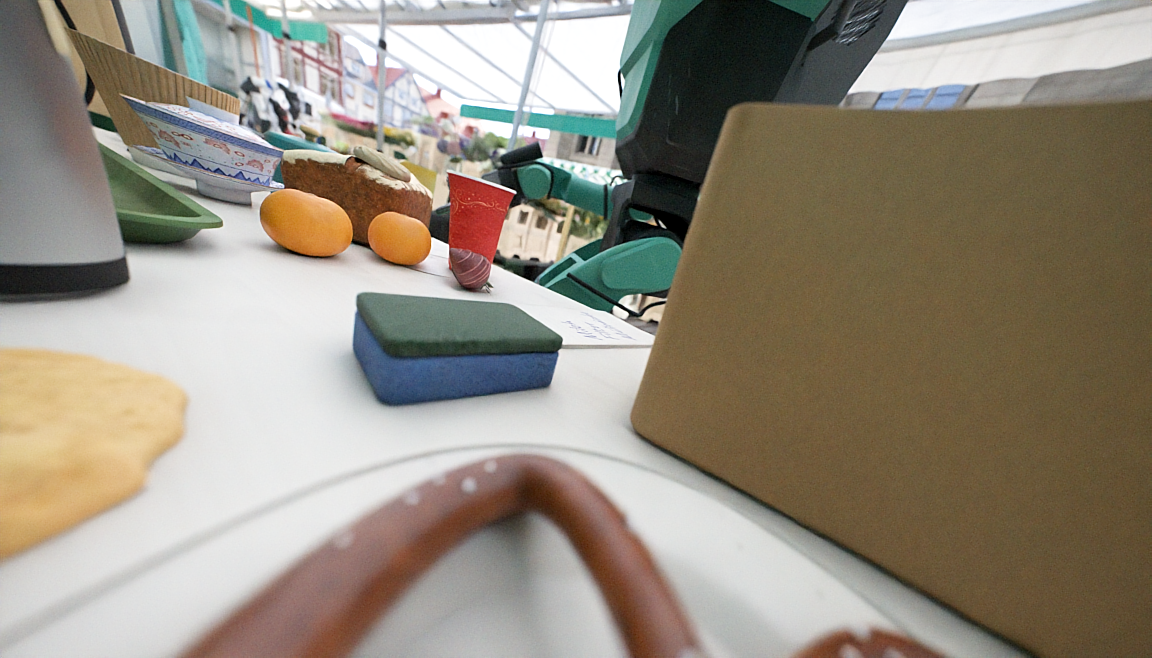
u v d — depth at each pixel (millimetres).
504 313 214
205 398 130
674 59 455
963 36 2035
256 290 224
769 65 455
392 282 319
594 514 72
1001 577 128
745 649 90
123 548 85
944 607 139
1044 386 115
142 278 201
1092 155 104
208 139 389
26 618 75
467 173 3378
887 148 118
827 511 147
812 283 133
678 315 160
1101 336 109
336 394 149
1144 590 117
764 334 144
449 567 83
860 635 76
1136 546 116
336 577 58
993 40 2021
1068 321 110
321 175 391
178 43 1915
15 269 154
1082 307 109
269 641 50
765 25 435
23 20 147
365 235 414
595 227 2473
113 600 63
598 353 295
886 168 119
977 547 129
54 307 161
